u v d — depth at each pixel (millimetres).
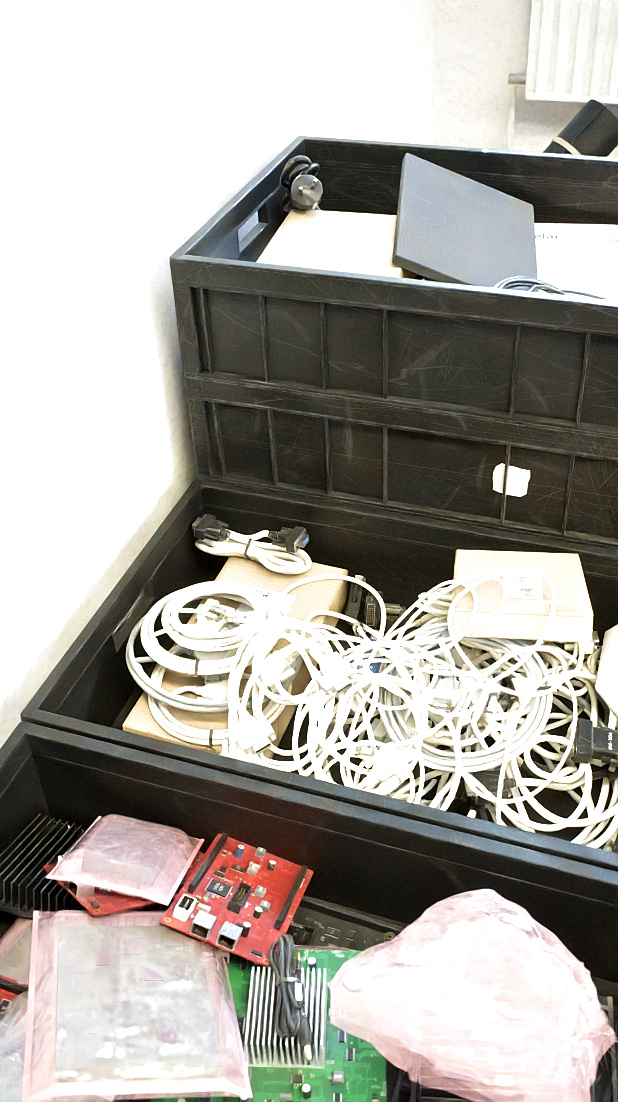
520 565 1124
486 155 1338
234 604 1210
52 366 1017
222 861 936
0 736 1045
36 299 973
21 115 904
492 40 2094
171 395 1273
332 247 1192
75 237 1016
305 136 1410
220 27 1226
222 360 1191
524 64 2101
